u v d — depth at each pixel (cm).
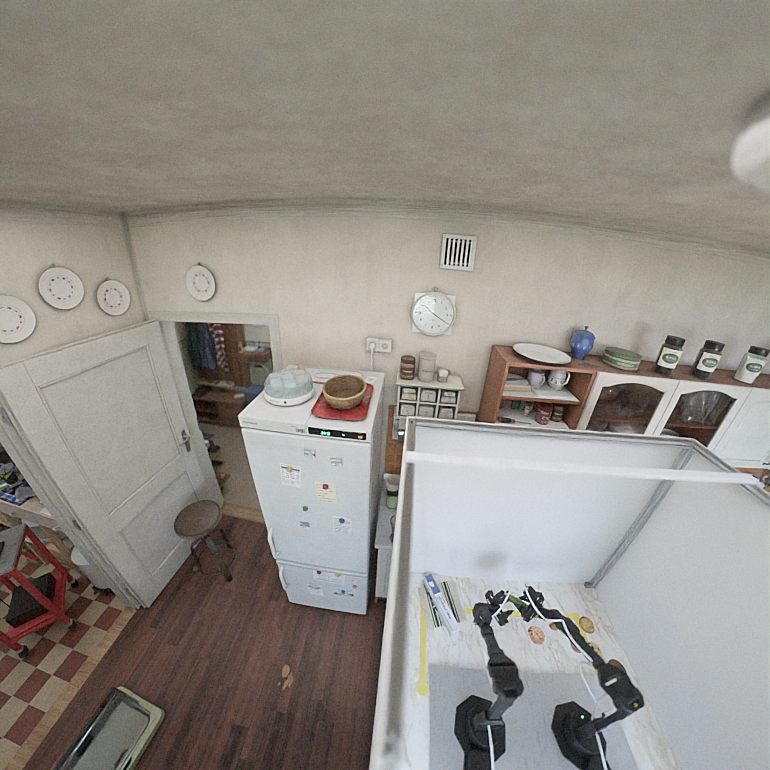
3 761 96.3
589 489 113.5
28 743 103.6
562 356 143.8
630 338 150.3
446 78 35.4
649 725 86.7
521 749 83.2
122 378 153.5
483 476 116.2
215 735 121.3
